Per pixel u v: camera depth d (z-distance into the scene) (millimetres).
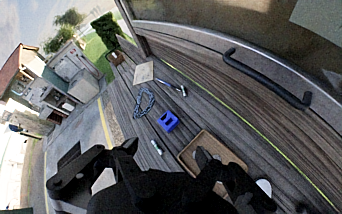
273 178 161
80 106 1982
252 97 194
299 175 135
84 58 1747
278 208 117
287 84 86
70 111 2016
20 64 2628
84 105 1950
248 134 242
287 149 163
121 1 294
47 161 1346
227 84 243
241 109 253
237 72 150
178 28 192
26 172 1281
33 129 1405
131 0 304
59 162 1279
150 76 466
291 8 54
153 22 251
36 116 1482
